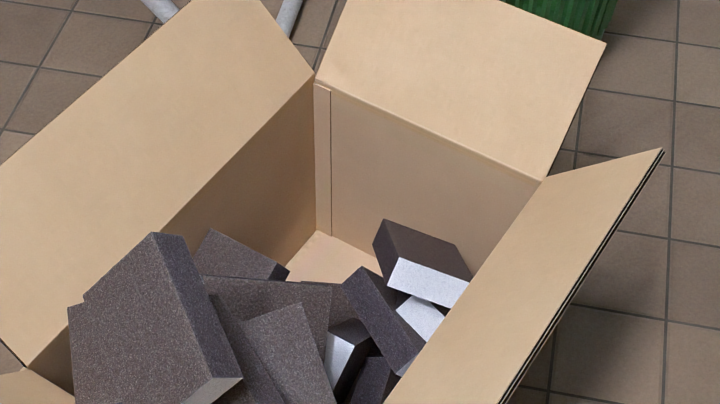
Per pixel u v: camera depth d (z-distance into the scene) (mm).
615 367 1027
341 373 889
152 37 869
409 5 932
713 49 1310
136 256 680
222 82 901
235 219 948
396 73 935
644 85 1269
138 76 856
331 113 981
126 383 672
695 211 1149
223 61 905
